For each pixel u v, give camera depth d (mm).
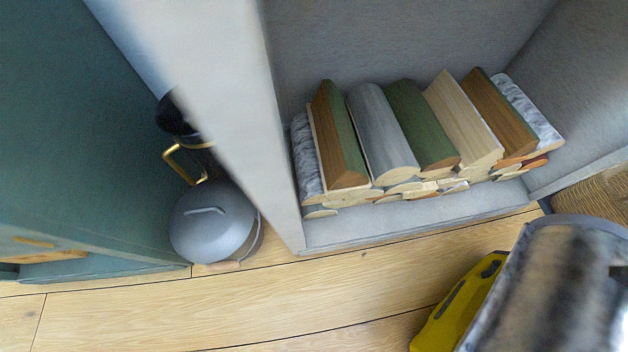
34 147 227
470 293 438
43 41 244
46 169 240
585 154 442
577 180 457
